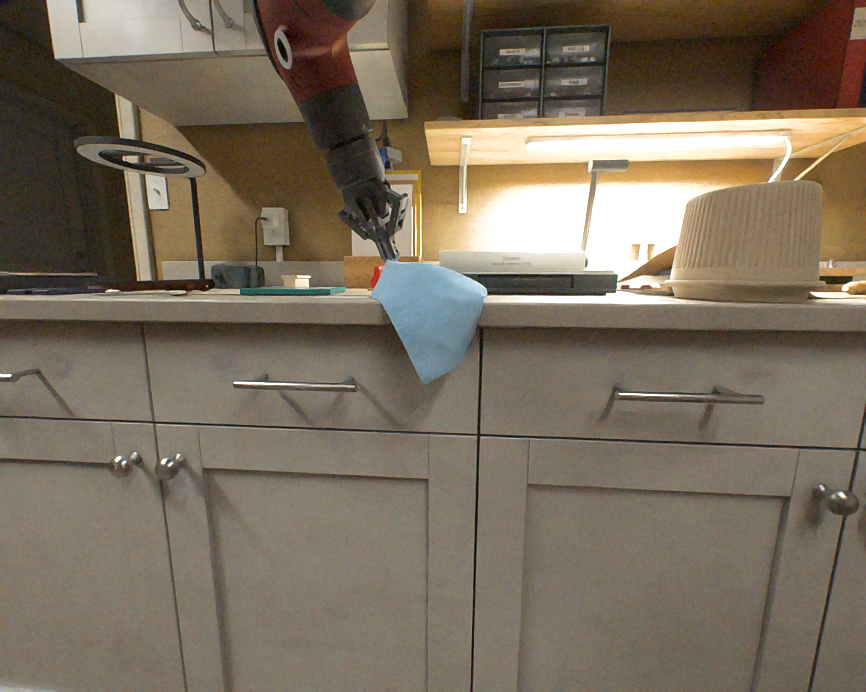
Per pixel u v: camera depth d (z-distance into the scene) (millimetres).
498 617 504
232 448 498
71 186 2400
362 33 672
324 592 531
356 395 470
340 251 1058
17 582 575
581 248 745
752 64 902
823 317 386
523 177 986
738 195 420
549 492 478
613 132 764
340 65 374
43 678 602
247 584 540
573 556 489
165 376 489
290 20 319
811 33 758
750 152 882
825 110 690
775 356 420
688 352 428
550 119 732
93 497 538
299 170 1032
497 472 471
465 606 506
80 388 502
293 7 302
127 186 1070
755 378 426
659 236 951
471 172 995
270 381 436
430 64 962
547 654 516
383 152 483
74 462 531
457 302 413
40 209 2222
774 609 469
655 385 437
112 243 2597
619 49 920
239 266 851
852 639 466
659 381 436
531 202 994
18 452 527
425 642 530
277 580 534
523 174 985
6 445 527
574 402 448
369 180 445
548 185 984
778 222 400
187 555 531
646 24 851
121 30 707
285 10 312
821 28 738
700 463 447
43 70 2145
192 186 967
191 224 1083
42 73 2140
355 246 853
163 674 569
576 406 449
